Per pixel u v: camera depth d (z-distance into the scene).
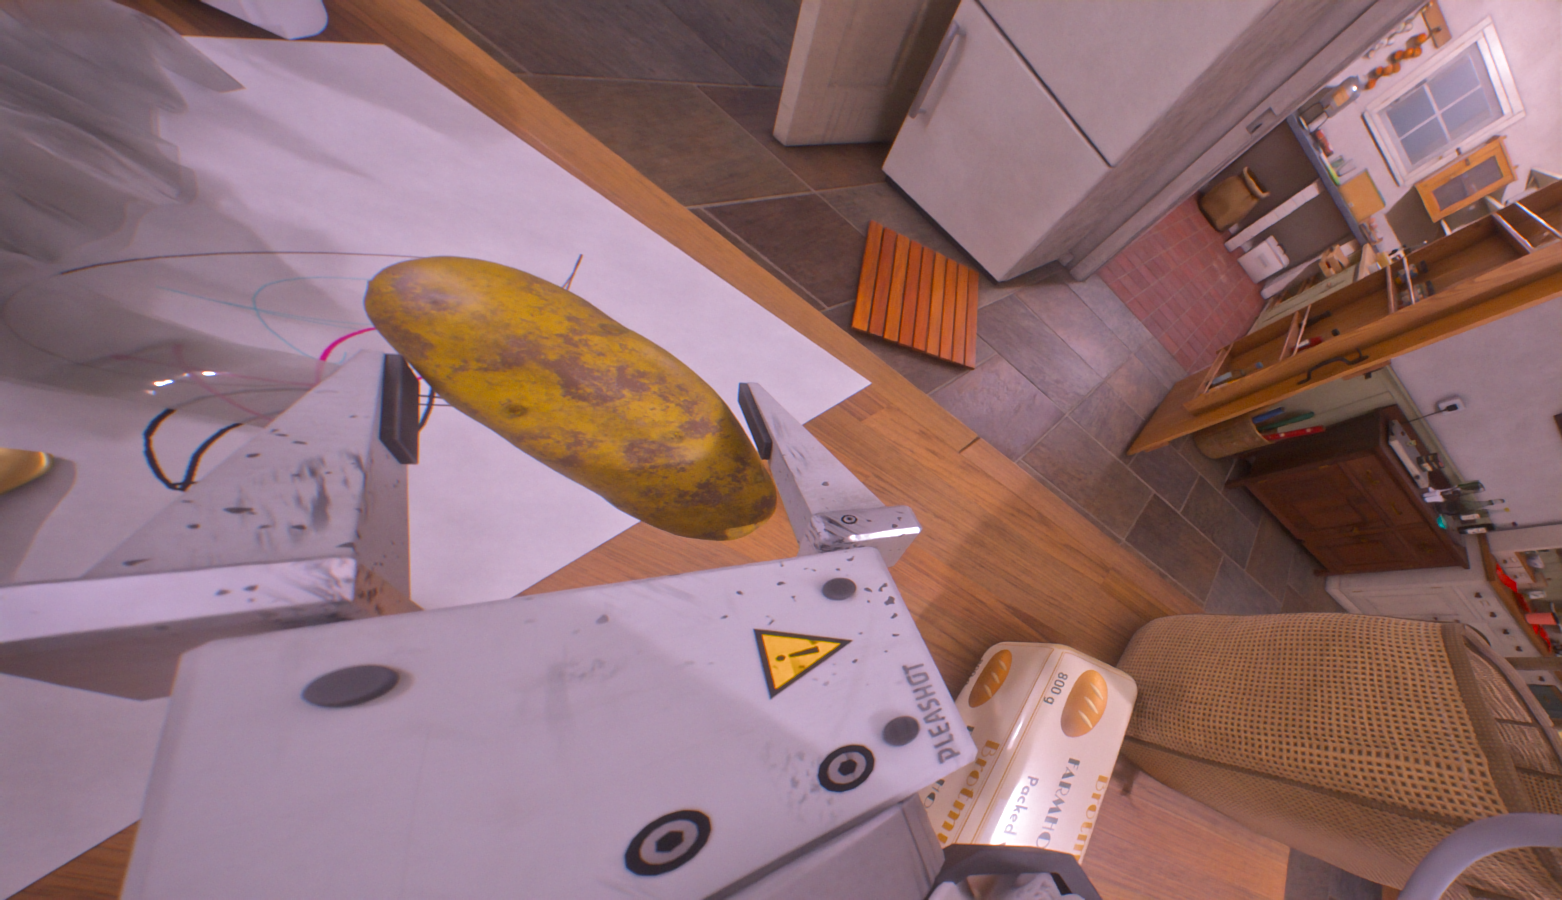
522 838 0.054
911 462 0.433
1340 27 1.382
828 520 0.108
